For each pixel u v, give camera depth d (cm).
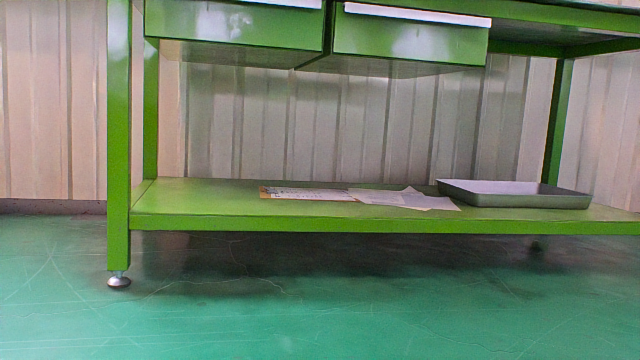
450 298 130.4
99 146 196.1
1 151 187.7
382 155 220.6
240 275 137.7
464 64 132.4
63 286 121.7
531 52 200.0
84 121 193.5
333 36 124.4
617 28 139.6
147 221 122.0
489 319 118.1
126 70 115.0
